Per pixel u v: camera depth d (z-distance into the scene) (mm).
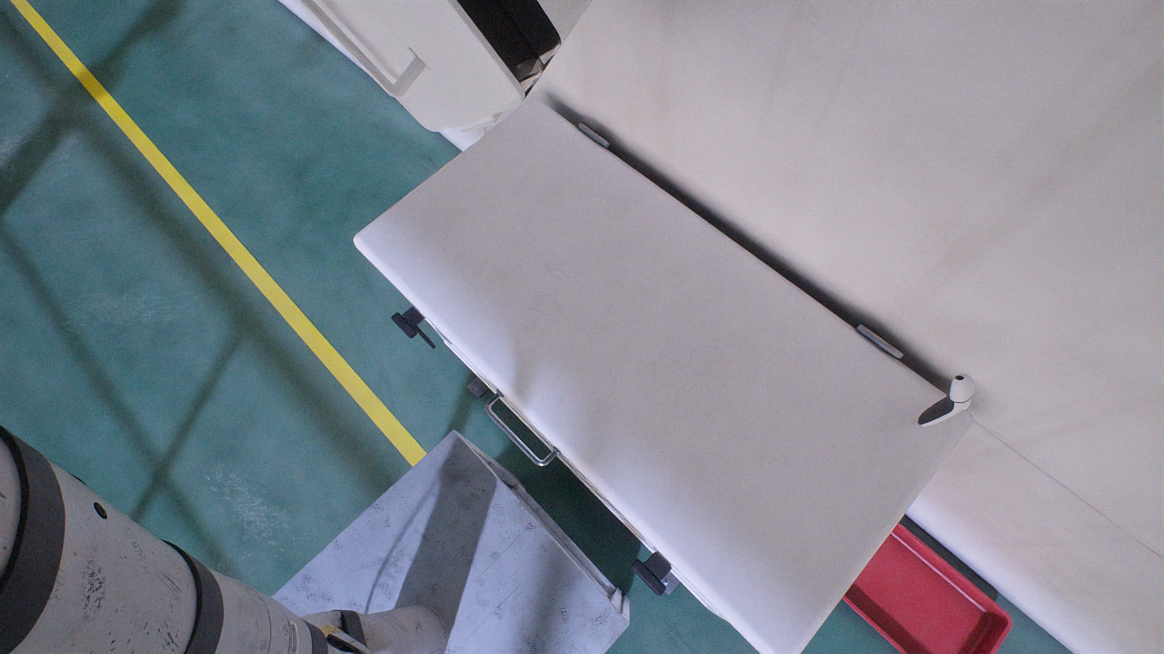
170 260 1754
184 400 1559
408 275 973
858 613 1213
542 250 977
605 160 1049
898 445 808
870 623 1201
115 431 1533
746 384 858
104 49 2177
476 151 1076
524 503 1247
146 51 2158
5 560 169
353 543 833
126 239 1797
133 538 240
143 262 1757
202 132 1968
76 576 195
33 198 1890
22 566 172
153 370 1602
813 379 855
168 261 1753
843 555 754
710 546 768
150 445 1511
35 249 1802
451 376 1541
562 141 1074
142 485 1468
